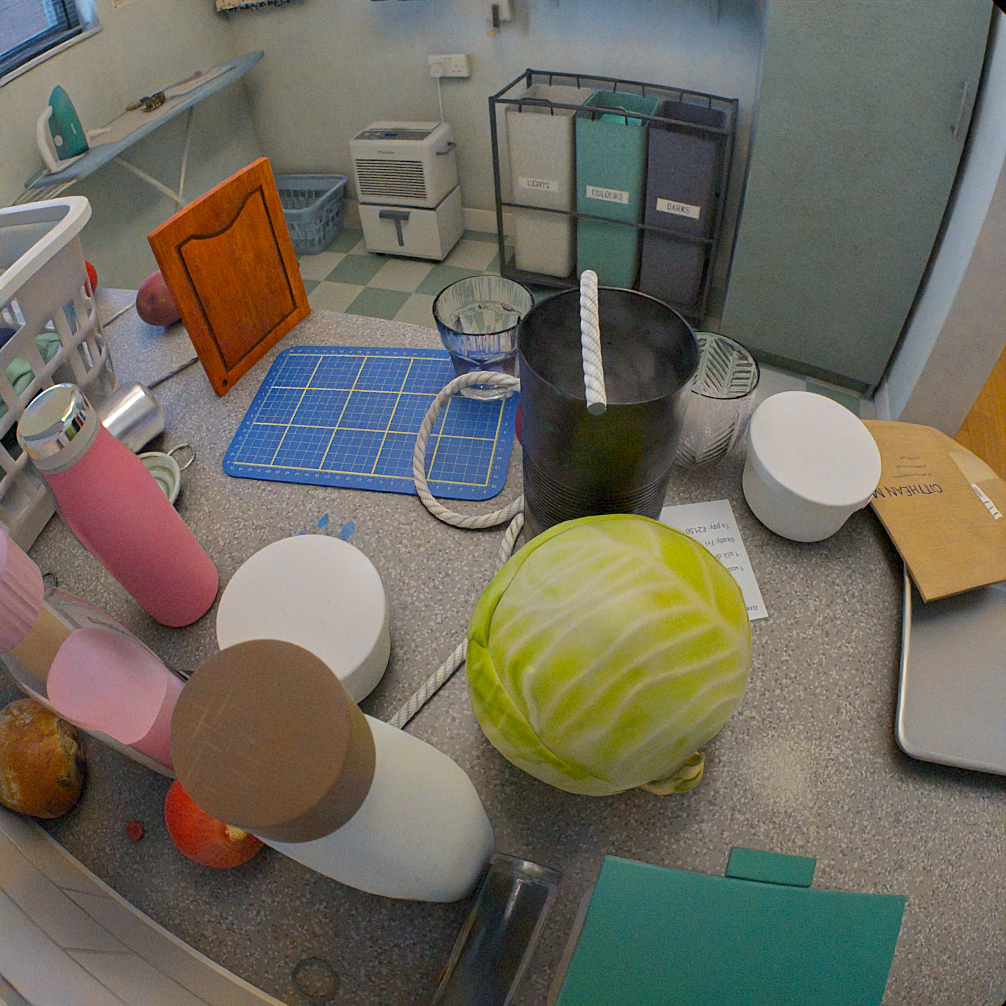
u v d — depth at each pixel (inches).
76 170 51.36
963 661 15.62
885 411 65.05
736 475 20.65
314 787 6.52
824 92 43.85
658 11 57.94
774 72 44.71
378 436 22.63
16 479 19.21
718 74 61.94
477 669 12.64
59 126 49.78
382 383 24.24
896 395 62.28
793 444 17.78
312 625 15.52
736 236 67.61
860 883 12.50
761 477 17.85
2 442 23.58
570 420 12.92
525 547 13.63
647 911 9.81
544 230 76.55
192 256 20.37
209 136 83.88
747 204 57.76
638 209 69.26
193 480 22.32
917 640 16.33
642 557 11.86
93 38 54.41
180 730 6.95
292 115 88.61
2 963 5.72
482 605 13.15
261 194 22.03
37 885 10.19
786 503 17.64
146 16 60.26
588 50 66.04
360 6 69.14
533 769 12.17
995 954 9.83
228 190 20.37
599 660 10.92
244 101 87.47
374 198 84.30
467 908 13.58
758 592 18.01
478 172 88.04
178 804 12.77
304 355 25.71
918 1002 9.80
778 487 17.30
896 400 62.06
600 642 10.99
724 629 11.46
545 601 11.79
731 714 11.99
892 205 49.36
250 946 12.94
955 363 51.25
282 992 12.18
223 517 21.19
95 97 60.16
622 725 10.86
